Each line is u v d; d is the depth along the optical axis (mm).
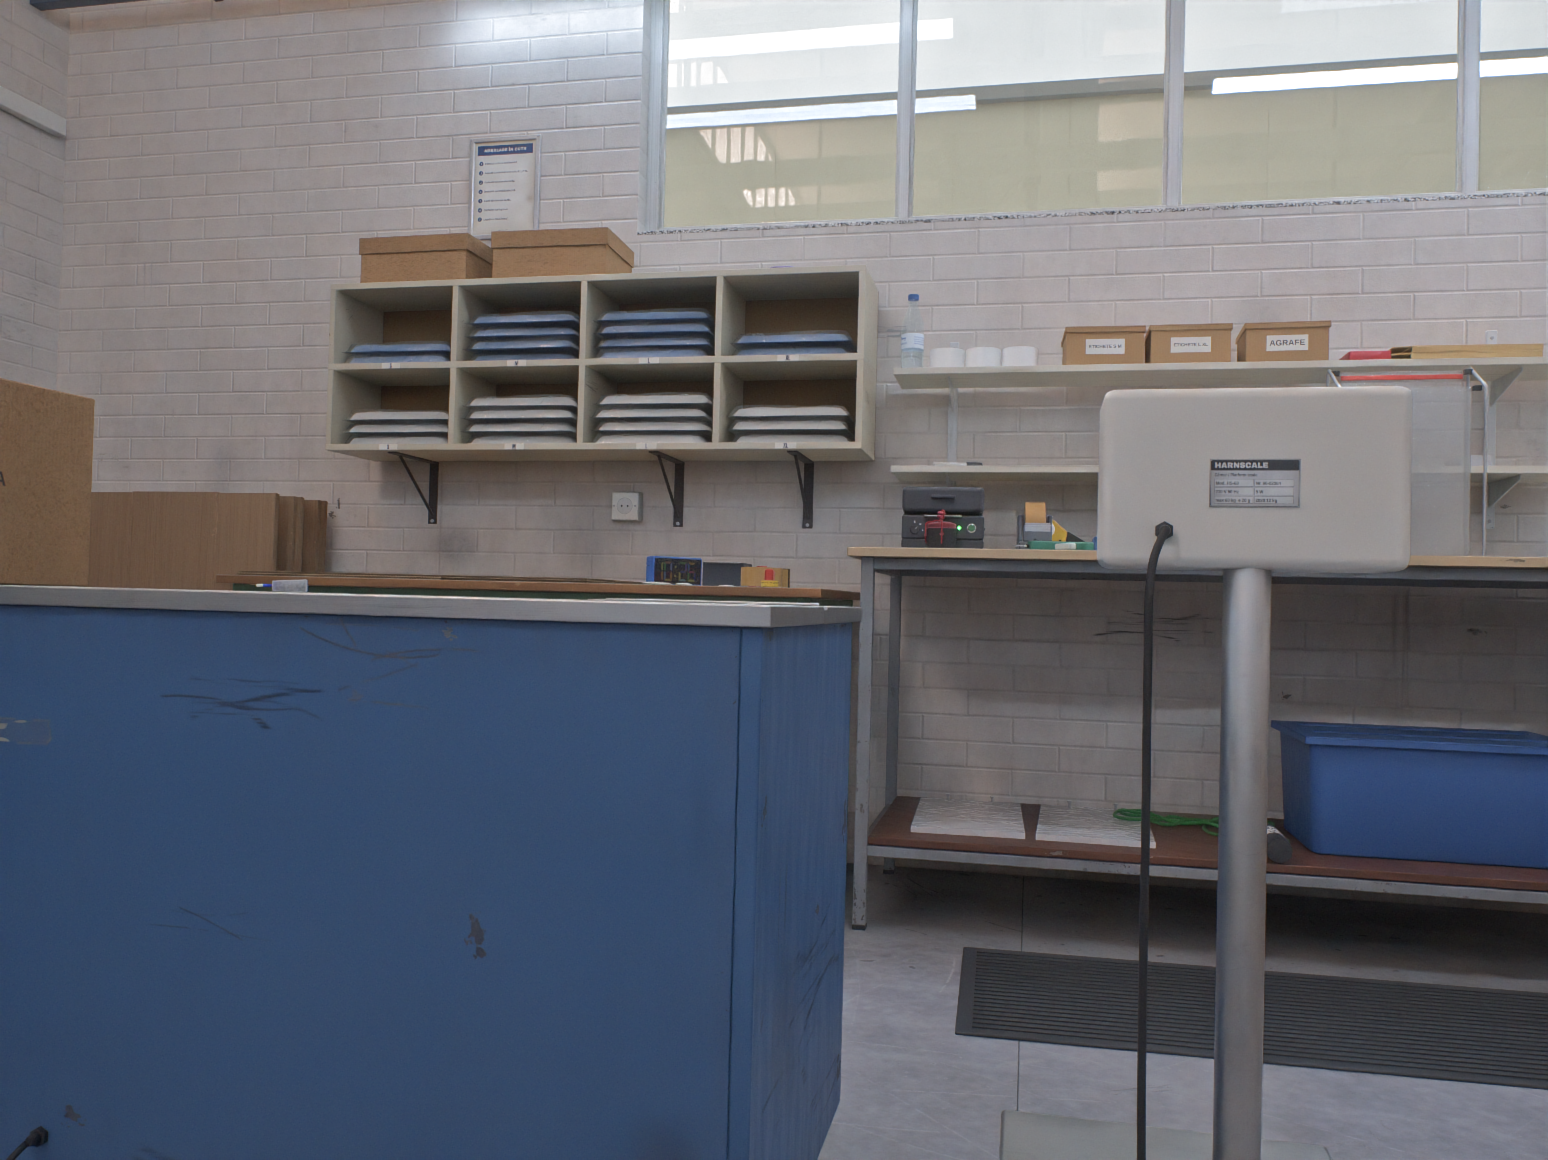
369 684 1149
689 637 1081
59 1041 1214
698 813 1075
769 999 1130
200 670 1189
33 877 1225
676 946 1076
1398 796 2687
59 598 1215
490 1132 1111
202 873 1183
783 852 1180
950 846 2763
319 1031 1151
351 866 1148
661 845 1082
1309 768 2747
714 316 3631
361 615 1153
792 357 3293
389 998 1136
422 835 1133
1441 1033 2179
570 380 3676
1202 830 2995
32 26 4042
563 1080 1096
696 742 1077
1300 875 2604
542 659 1111
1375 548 954
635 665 1091
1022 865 2727
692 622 1070
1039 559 2722
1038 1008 2256
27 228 4040
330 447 3595
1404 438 952
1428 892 2544
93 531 3711
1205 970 2531
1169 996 2347
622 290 3528
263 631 1175
